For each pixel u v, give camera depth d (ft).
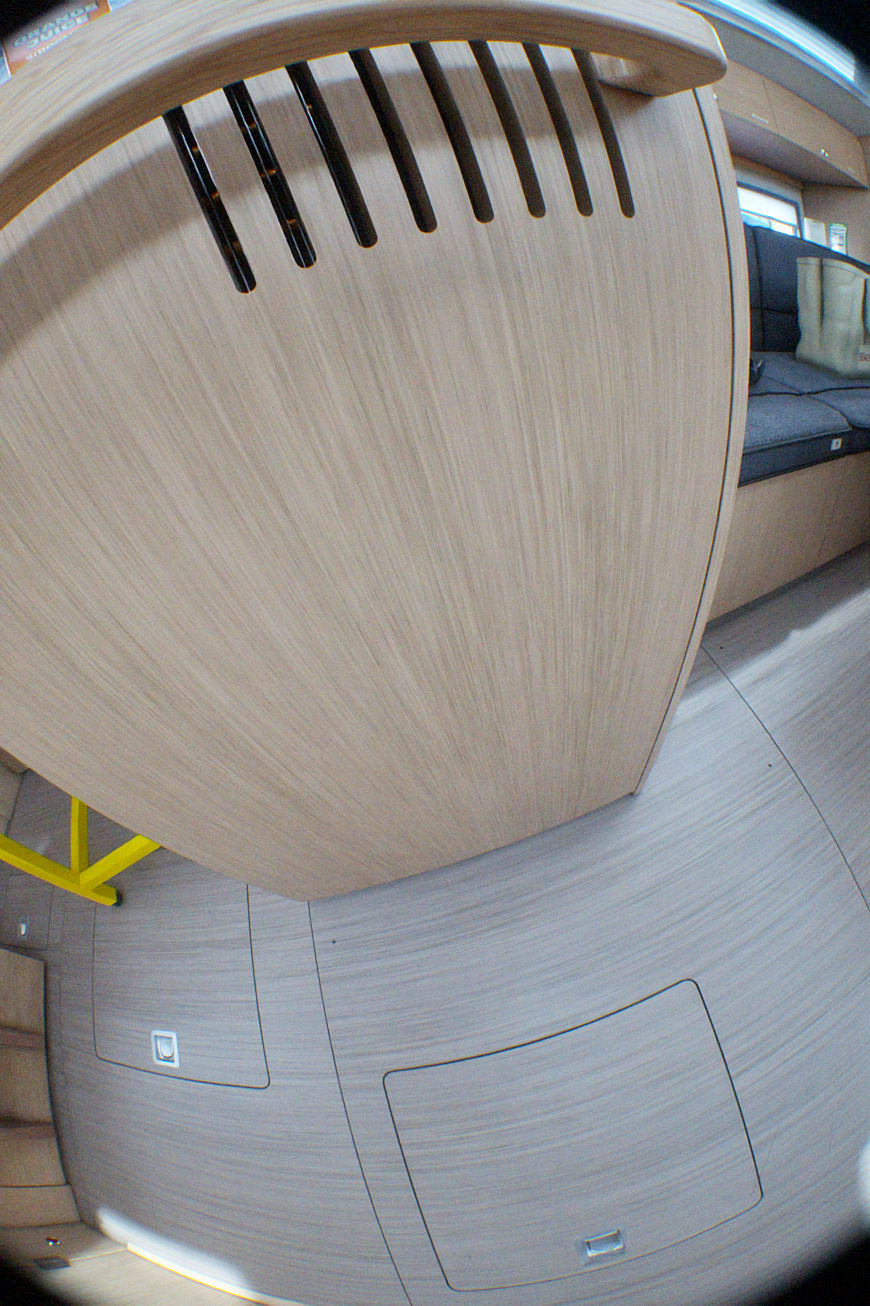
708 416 0.608
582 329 0.480
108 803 1.040
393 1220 0.723
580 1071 1.194
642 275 0.414
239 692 0.844
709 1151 0.616
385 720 1.020
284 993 1.790
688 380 0.552
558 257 0.396
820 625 2.217
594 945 1.611
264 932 2.071
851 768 1.563
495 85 0.192
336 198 0.304
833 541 2.249
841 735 1.710
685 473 0.696
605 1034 1.288
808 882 1.336
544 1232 0.540
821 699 1.909
